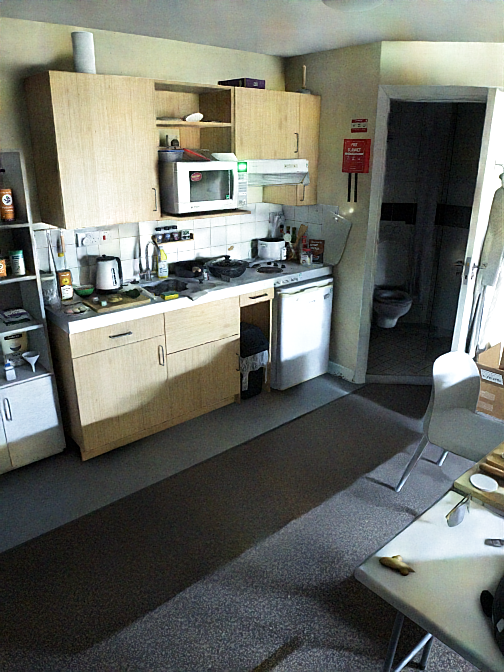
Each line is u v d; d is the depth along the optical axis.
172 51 3.218
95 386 2.878
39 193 2.897
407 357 4.387
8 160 2.616
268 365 3.842
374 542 2.408
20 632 1.931
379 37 3.089
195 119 3.133
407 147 4.491
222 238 3.905
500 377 3.374
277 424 3.456
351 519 2.562
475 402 2.740
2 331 2.667
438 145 4.203
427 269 4.521
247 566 2.269
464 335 3.262
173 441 3.251
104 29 2.886
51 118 2.524
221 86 3.112
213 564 2.280
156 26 2.834
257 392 3.858
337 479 2.877
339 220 3.808
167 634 1.937
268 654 1.859
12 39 2.609
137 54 3.075
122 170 2.824
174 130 3.388
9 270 2.790
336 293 4.002
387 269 4.841
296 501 2.697
